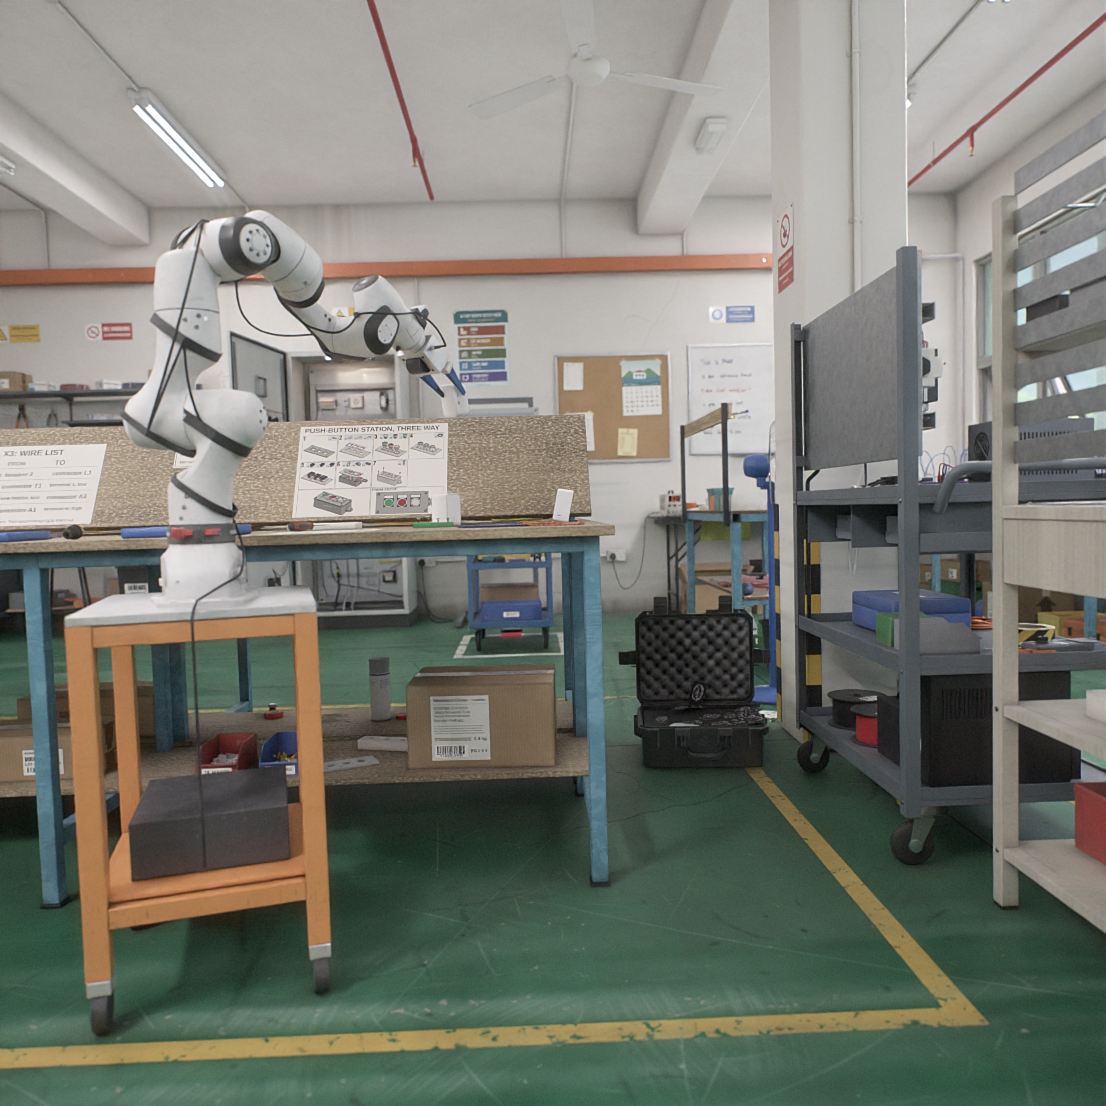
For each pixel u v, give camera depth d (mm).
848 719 2582
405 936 1741
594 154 5903
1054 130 5559
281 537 1847
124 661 1770
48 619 1907
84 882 1417
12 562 1875
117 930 1802
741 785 2608
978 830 2205
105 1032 1445
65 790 2189
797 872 1988
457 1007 1488
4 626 6817
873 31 2802
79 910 1900
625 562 6923
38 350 6715
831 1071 1293
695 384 6853
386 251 6747
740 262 6750
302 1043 1398
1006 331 1716
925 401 2100
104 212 5974
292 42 4394
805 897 1862
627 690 3991
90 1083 1315
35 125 5147
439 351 2118
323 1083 1299
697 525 6923
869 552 2889
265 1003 1517
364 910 1860
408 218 6739
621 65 4718
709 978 1556
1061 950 1616
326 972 1524
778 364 3132
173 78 4719
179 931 1790
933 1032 1380
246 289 6733
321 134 5469
